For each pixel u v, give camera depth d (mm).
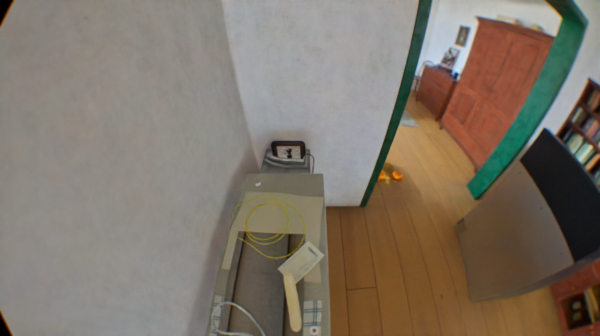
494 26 1162
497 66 1311
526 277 522
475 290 897
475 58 1621
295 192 708
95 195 188
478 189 1561
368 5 555
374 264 1243
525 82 1002
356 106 916
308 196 694
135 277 247
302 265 502
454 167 1998
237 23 610
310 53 722
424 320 897
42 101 83
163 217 365
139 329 209
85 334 95
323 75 799
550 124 799
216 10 505
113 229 219
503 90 1309
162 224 359
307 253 531
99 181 198
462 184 1786
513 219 752
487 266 870
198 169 534
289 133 1055
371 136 1059
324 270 495
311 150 1151
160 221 353
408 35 626
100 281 165
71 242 130
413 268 1189
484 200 1081
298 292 445
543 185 556
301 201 676
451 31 2374
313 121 993
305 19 612
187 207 469
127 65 229
